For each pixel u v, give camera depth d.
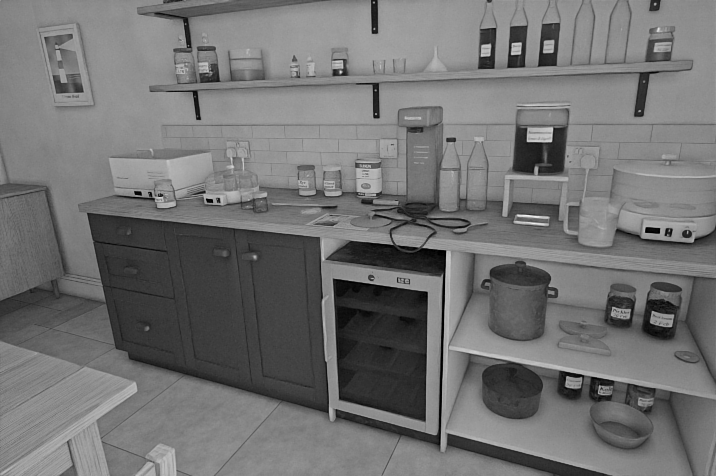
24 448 0.901
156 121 2.668
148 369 2.488
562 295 1.988
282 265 1.887
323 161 2.299
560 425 1.812
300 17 2.139
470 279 2.047
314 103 2.236
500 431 1.791
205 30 2.362
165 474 0.734
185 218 1.976
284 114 2.319
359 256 1.830
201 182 2.375
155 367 2.505
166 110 2.615
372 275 1.687
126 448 1.929
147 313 2.321
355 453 1.864
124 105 2.731
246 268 1.962
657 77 1.665
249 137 2.433
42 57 2.859
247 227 1.854
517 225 1.655
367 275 1.712
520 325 1.695
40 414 0.999
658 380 1.464
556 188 1.902
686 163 1.542
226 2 2.023
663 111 1.687
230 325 2.108
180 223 2.040
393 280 1.674
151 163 2.203
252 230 1.889
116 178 2.328
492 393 1.869
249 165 2.485
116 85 2.711
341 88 2.159
